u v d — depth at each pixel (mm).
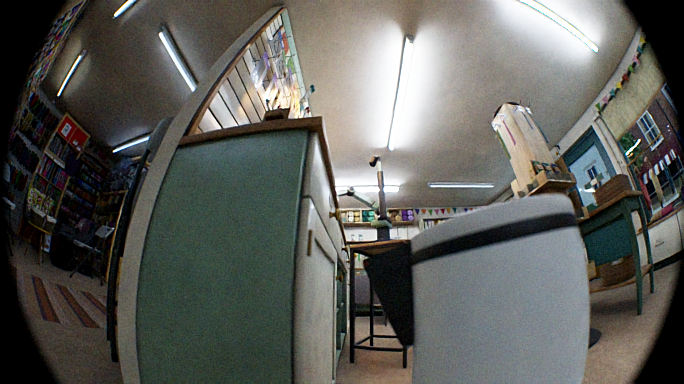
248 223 333
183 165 405
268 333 256
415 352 236
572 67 994
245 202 351
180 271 297
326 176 569
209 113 543
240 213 342
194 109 504
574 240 137
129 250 315
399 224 4484
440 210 4610
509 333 131
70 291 491
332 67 1651
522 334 122
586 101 1261
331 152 2861
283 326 261
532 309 127
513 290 147
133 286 278
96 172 2053
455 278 200
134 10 595
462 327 171
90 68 777
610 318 349
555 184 755
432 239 247
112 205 1878
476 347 149
